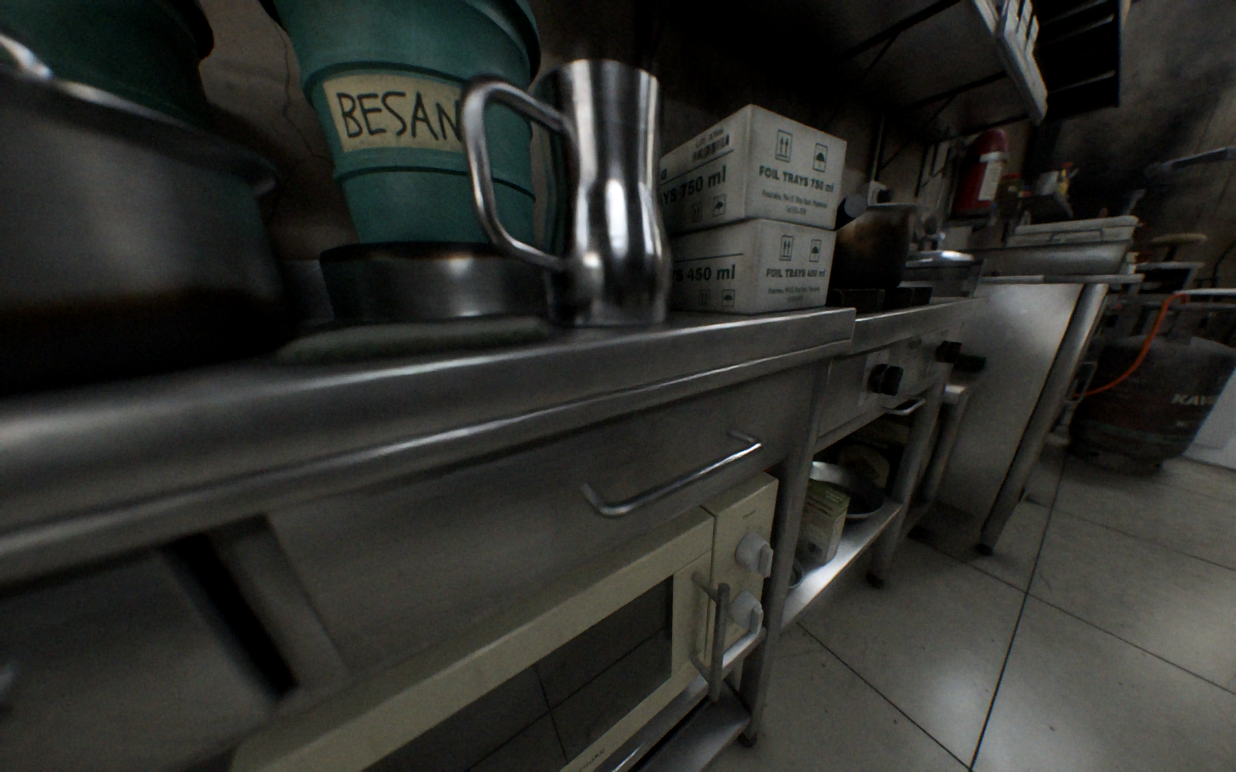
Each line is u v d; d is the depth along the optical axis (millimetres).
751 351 224
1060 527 1072
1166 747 546
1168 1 2062
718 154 234
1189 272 1886
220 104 317
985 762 548
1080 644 722
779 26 649
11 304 81
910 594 866
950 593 863
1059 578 888
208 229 117
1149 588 842
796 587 581
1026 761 546
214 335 119
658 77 569
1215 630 727
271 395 95
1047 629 759
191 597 112
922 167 1250
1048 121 2054
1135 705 607
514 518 178
